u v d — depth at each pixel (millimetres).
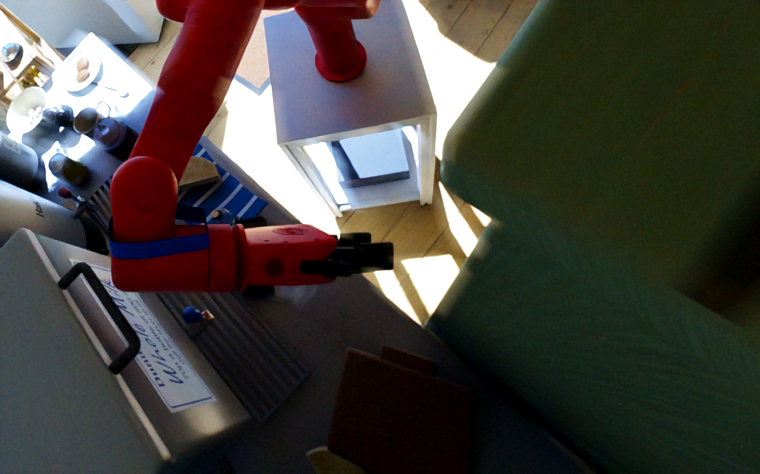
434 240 1512
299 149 1130
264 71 2216
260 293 882
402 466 556
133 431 367
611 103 53
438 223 1534
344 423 609
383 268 477
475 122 60
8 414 424
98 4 2418
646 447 185
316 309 842
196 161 1112
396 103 1003
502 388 873
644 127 50
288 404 773
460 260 1440
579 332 116
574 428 375
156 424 390
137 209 476
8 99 1939
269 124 2067
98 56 1475
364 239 533
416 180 1520
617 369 118
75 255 595
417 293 1451
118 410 383
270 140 2024
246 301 912
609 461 384
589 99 54
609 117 52
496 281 142
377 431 586
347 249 475
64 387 416
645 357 94
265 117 2094
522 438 615
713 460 122
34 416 412
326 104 1084
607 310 88
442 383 582
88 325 459
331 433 609
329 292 848
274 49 1233
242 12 560
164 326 603
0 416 427
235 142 2099
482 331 293
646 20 55
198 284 472
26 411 418
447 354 705
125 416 377
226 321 888
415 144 1594
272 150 1995
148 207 475
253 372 827
